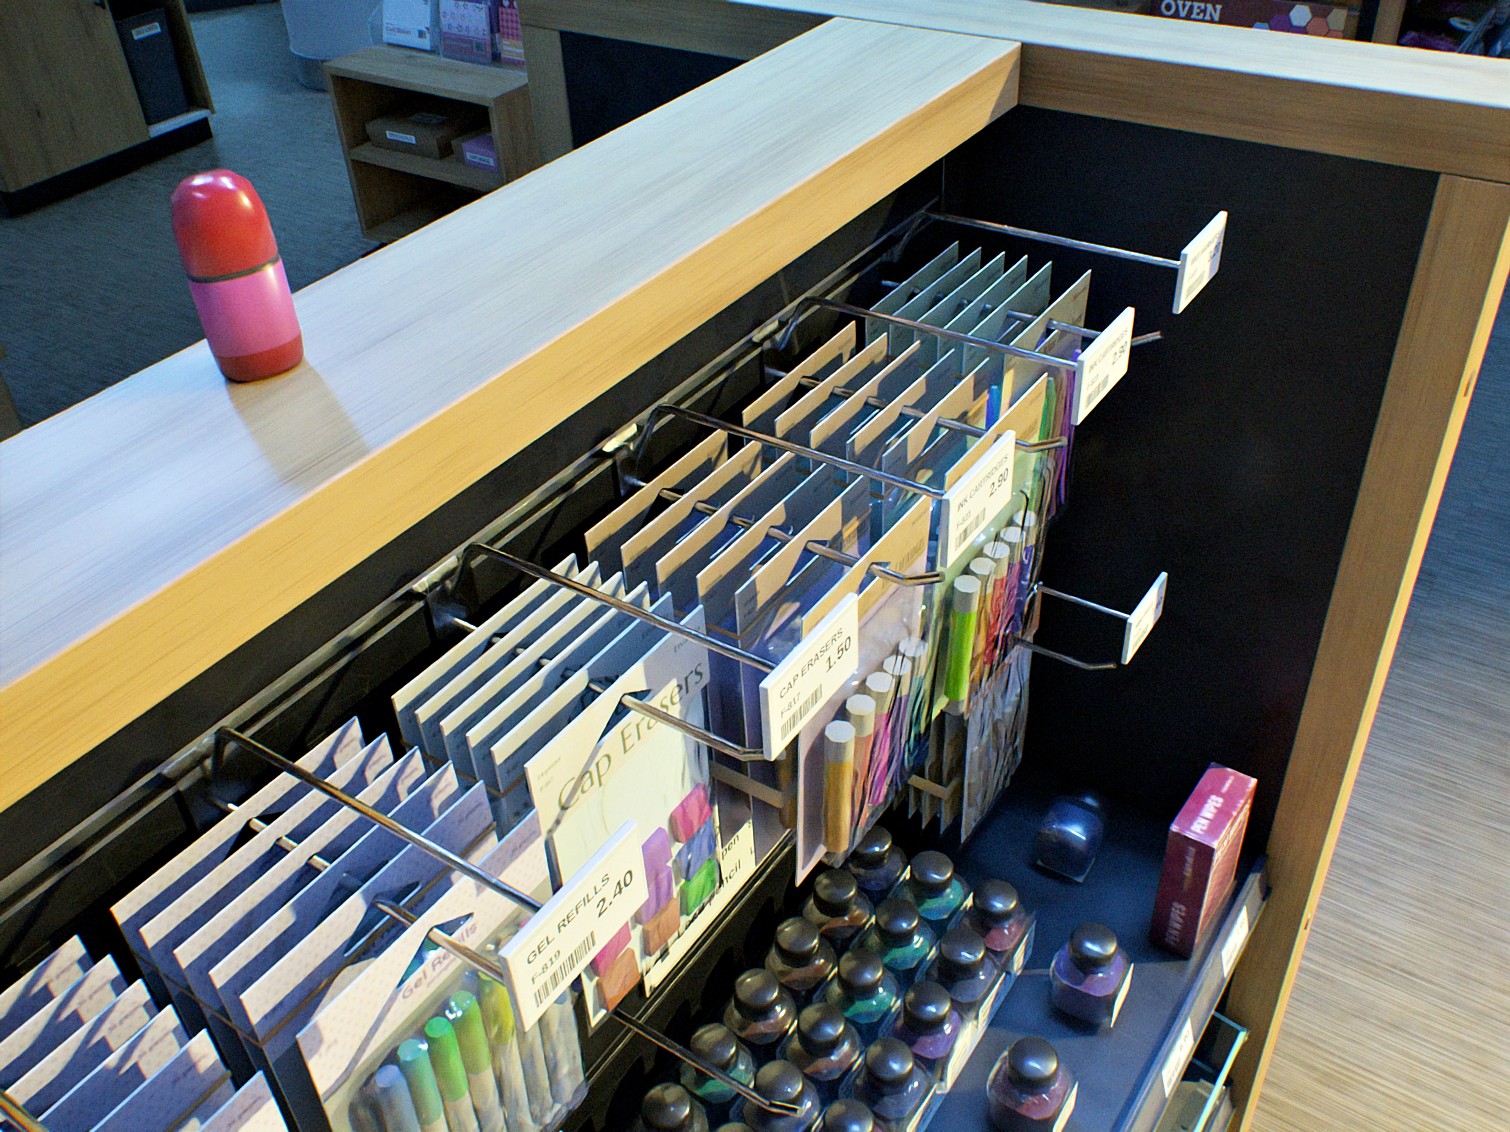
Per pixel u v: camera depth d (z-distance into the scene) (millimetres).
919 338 739
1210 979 903
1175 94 727
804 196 623
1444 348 716
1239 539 850
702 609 552
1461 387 729
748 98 709
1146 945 921
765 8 842
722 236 579
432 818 489
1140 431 850
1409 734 2214
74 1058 408
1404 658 2357
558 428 581
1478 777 2134
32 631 386
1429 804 2096
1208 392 810
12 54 4081
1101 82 746
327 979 443
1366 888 1977
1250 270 756
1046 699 1017
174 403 486
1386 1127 1690
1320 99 687
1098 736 1007
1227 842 872
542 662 540
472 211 610
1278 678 889
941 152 721
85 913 455
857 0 837
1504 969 1858
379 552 516
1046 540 938
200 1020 469
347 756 512
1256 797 952
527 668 537
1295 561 836
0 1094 346
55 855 447
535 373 507
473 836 486
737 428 580
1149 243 782
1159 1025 873
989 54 745
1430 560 2566
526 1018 365
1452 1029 1791
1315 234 725
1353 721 871
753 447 649
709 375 675
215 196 456
